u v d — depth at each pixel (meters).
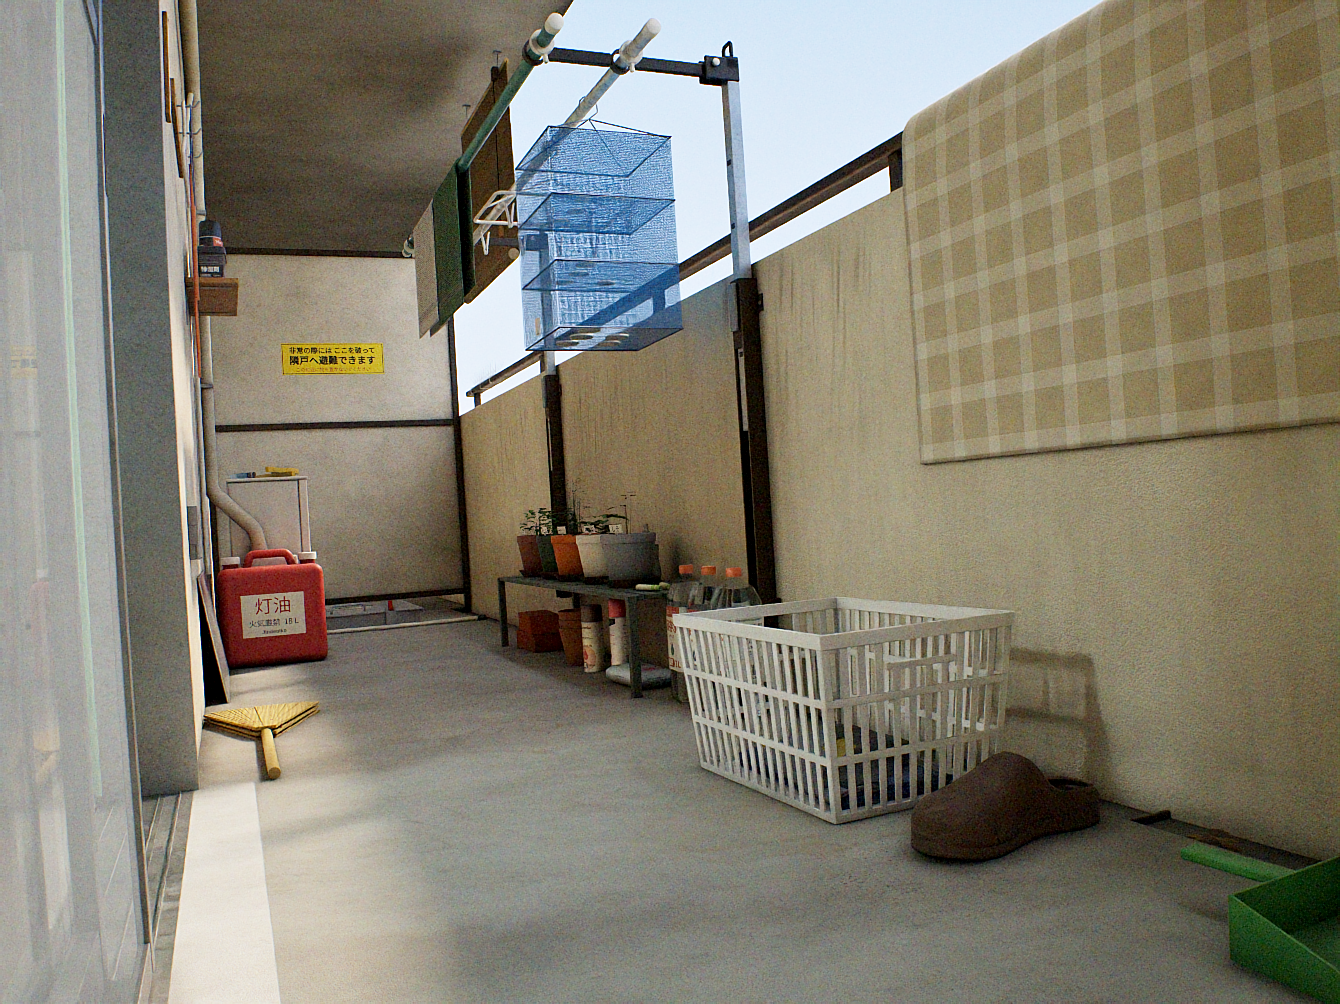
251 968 1.063
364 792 1.770
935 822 1.259
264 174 5.647
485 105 4.577
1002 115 1.684
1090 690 1.587
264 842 1.507
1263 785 1.317
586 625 2.996
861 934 1.067
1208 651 1.386
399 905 1.227
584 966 1.031
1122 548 1.516
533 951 1.075
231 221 6.452
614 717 2.309
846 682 1.433
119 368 1.814
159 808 1.723
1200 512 1.387
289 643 3.573
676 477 2.998
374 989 1.002
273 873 1.365
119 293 1.817
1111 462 1.526
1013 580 1.734
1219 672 1.372
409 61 4.386
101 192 1.044
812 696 1.448
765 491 2.486
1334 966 0.904
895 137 2.011
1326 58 1.174
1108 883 1.155
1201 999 0.875
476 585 5.479
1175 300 1.394
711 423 2.766
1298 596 1.260
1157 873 1.173
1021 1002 0.897
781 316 2.396
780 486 2.444
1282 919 0.972
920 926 1.077
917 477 1.961
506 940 1.107
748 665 1.604
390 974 1.035
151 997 1.001
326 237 6.967
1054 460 1.633
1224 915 1.043
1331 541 1.217
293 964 1.069
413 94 4.732
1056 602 1.645
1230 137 1.299
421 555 5.530
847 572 2.201
